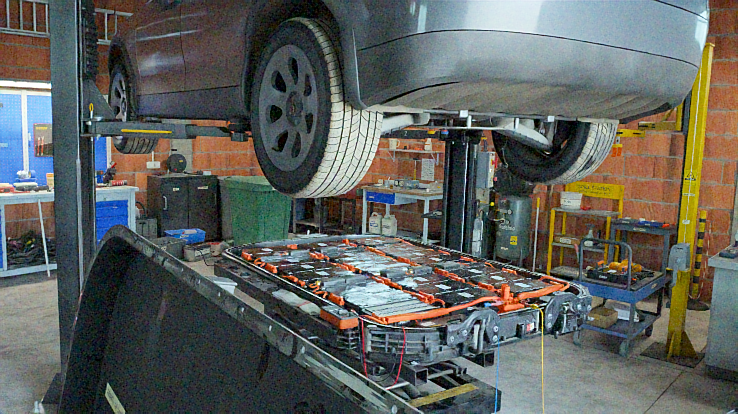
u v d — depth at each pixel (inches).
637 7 92.91
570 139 135.58
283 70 106.58
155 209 321.03
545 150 143.90
